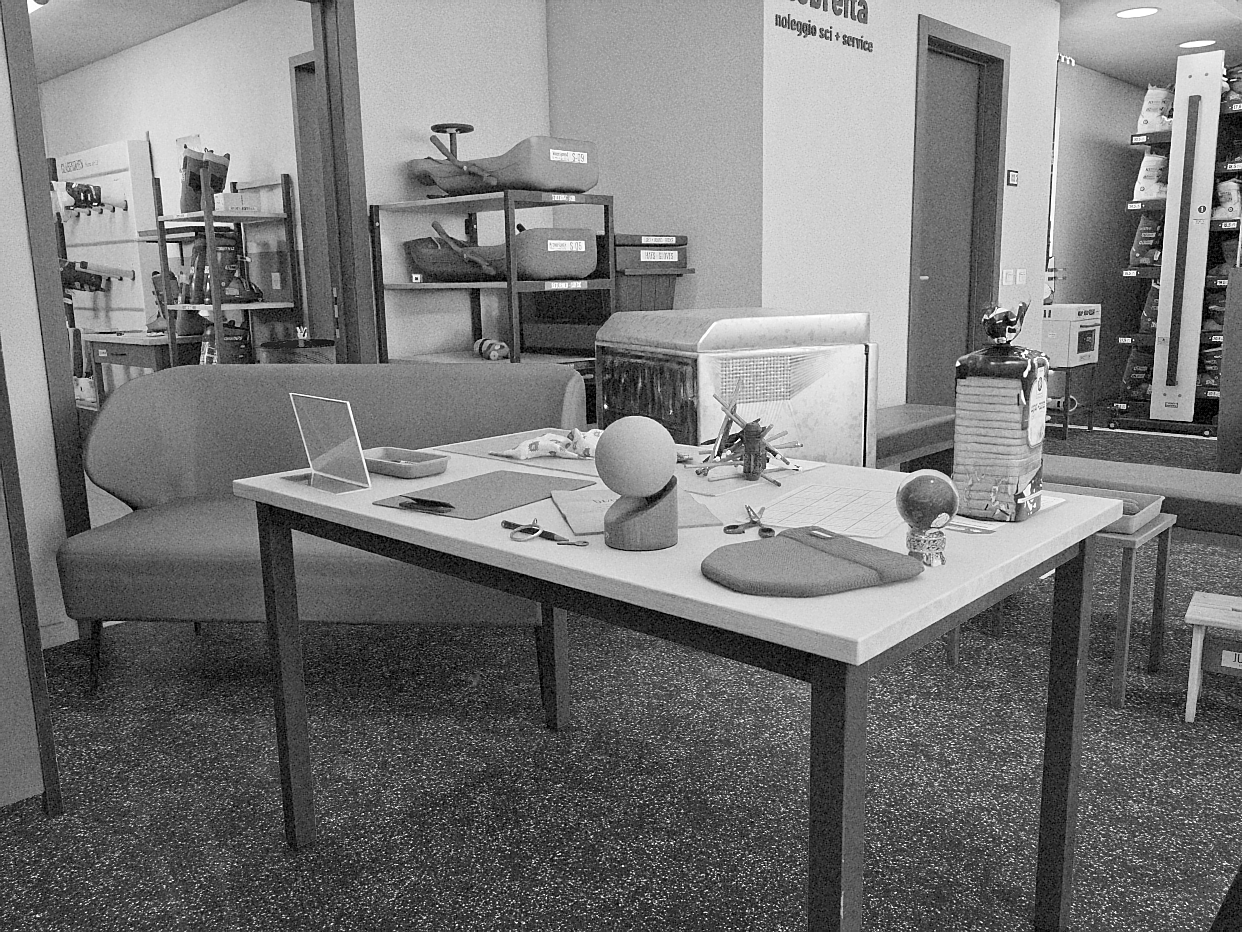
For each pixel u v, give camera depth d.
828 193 4.042
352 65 3.676
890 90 4.299
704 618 1.139
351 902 1.831
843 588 1.151
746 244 3.806
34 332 3.030
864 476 1.797
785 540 1.311
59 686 2.845
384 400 3.074
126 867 1.956
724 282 3.901
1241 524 2.656
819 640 1.037
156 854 1.998
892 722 2.512
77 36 5.763
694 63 3.844
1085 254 7.699
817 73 3.892
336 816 2.126
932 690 2.697
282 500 1.760
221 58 5.359
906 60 4.367
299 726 1.960
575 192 3.498
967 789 2.183
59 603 3.167
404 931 1.747
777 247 3.830
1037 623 3.185
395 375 3.077
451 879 1.895
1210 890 1.815
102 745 2.475
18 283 2.984
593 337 3.805
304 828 1.994
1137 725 2.468
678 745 2.413
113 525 2.756
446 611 2.542
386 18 3.771
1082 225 7.587
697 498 1.650
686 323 2.971
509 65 4.214
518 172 3.317
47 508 3.111
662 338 3.022
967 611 1.282
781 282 3.874
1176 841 1.970
